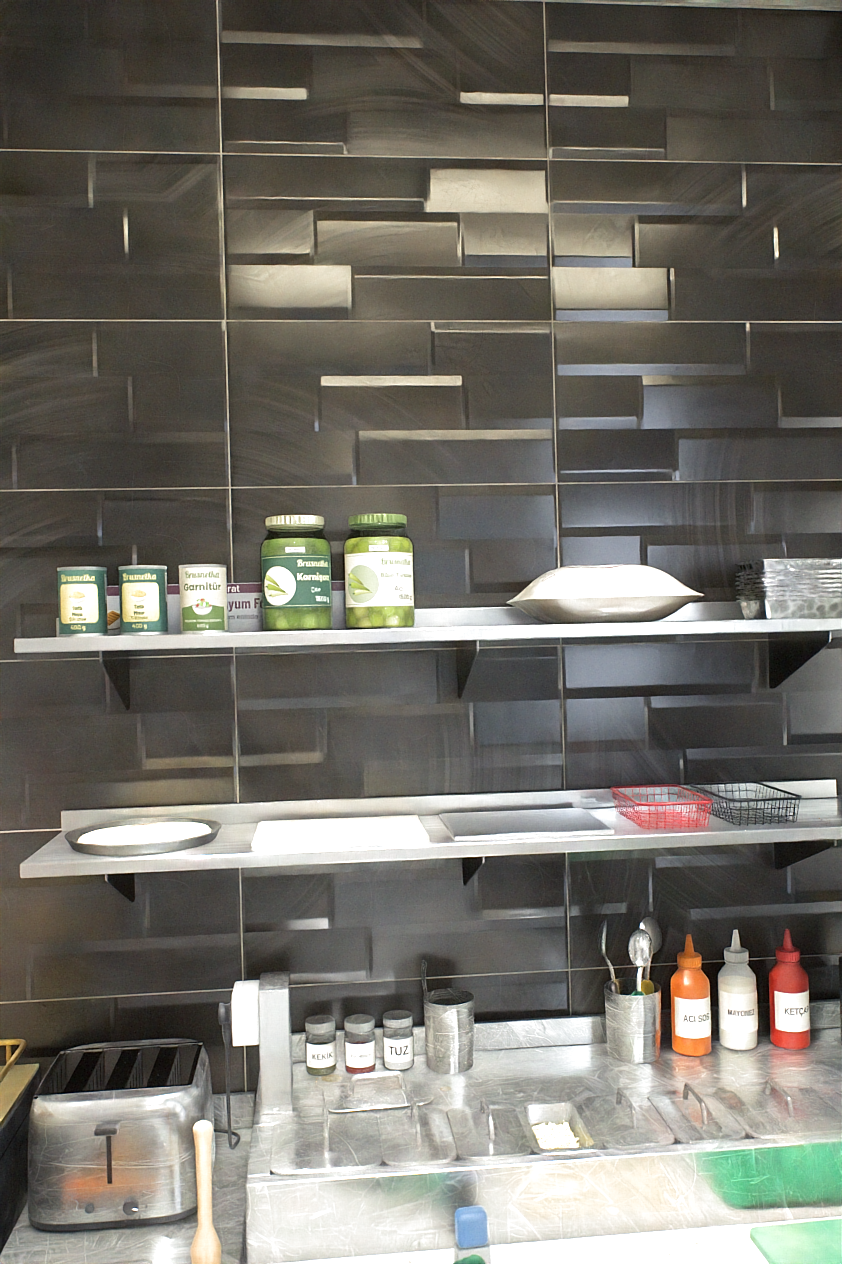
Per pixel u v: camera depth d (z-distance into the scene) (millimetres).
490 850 1718
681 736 2052
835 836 1774
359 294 1992
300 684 1979
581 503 2033
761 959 2067
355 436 1993
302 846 1714
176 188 1960
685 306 2054
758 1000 2063
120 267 1951
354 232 1991
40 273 1935
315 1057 1885
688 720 2052
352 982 1990
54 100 1939
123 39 1953
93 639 1658
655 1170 1579
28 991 1932
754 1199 1594
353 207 1993
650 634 1745
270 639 1684
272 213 1979
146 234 1954
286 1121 1704
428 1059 1906
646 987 1963
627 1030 1906
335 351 1987
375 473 1996
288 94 1981
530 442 2022
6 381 1930
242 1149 1861
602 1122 1672
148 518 1953
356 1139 1628
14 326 1933
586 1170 1569
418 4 2006
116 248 1950
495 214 2020
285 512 1978
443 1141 1623
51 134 1939
